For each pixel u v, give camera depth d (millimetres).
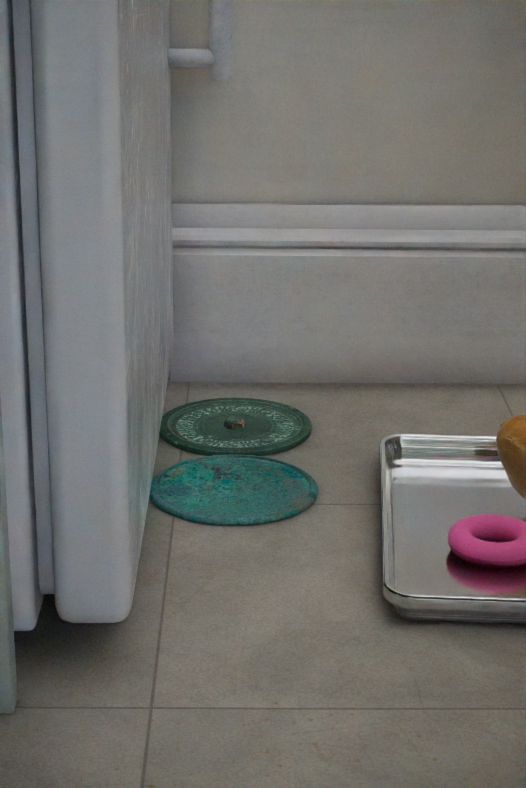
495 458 1367
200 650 1041
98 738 934
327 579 1146
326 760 914
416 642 1054
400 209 1533
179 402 1520
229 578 1146
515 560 1155
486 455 1367
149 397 1164
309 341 1565
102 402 934
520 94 1501
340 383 1580
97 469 949
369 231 1535
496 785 890
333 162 1523
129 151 955
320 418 1479
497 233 1536
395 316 1556
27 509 961
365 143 1517
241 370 1575
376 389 1563
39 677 1004
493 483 1325
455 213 1534
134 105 994
